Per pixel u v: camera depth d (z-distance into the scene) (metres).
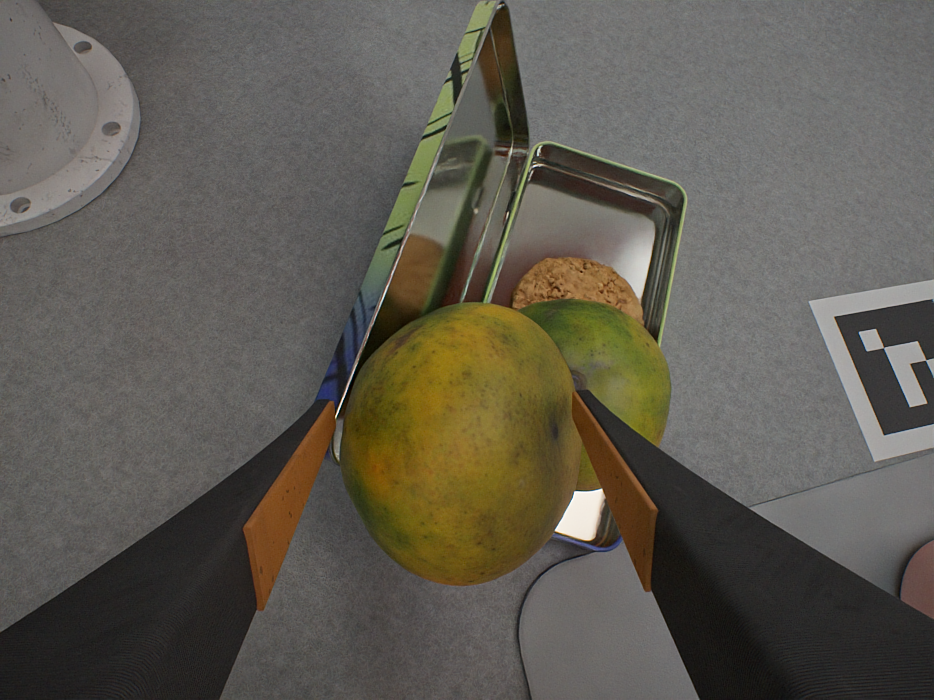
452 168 0.224
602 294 0.273
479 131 0.245
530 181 0.299
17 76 0.221
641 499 0.095
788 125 0.336
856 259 0.310
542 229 0.291
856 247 0.313
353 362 0.162
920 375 0.291
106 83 0.278
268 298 0.263
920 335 0.299
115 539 0.223
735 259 0.301
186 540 0.083
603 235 0.294
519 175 0.287
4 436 0.230
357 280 0.271
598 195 0.302
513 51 0.242
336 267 0.272
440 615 0.228
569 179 0.303
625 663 0.227
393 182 0.291
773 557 0.075
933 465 0.271
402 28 0.325
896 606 0.065
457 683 0.221
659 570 0.089
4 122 0.226
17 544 0.218
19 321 0.246
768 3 0.369
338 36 0.318
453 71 0.203
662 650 0.230
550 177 0.302
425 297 0.223
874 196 0.326
